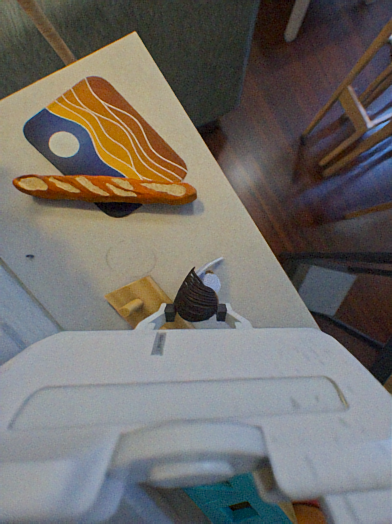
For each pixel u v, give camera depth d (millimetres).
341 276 743
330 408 66
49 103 201
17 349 185
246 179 914
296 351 92
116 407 63
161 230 224
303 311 239
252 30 481
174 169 208
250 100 852
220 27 444
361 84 832
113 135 203
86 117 200
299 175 907
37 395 66
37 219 224
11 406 60
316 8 785
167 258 230
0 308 213
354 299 1018
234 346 93
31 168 213
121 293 223
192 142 205
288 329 111
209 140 885
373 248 965
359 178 904
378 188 911
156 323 130
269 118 864
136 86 196
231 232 223
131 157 207
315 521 235
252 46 813
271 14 791
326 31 799
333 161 892
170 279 235
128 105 197
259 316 242
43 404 63
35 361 79
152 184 189
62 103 198
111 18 361
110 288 238
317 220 944
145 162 207
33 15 244
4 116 204
